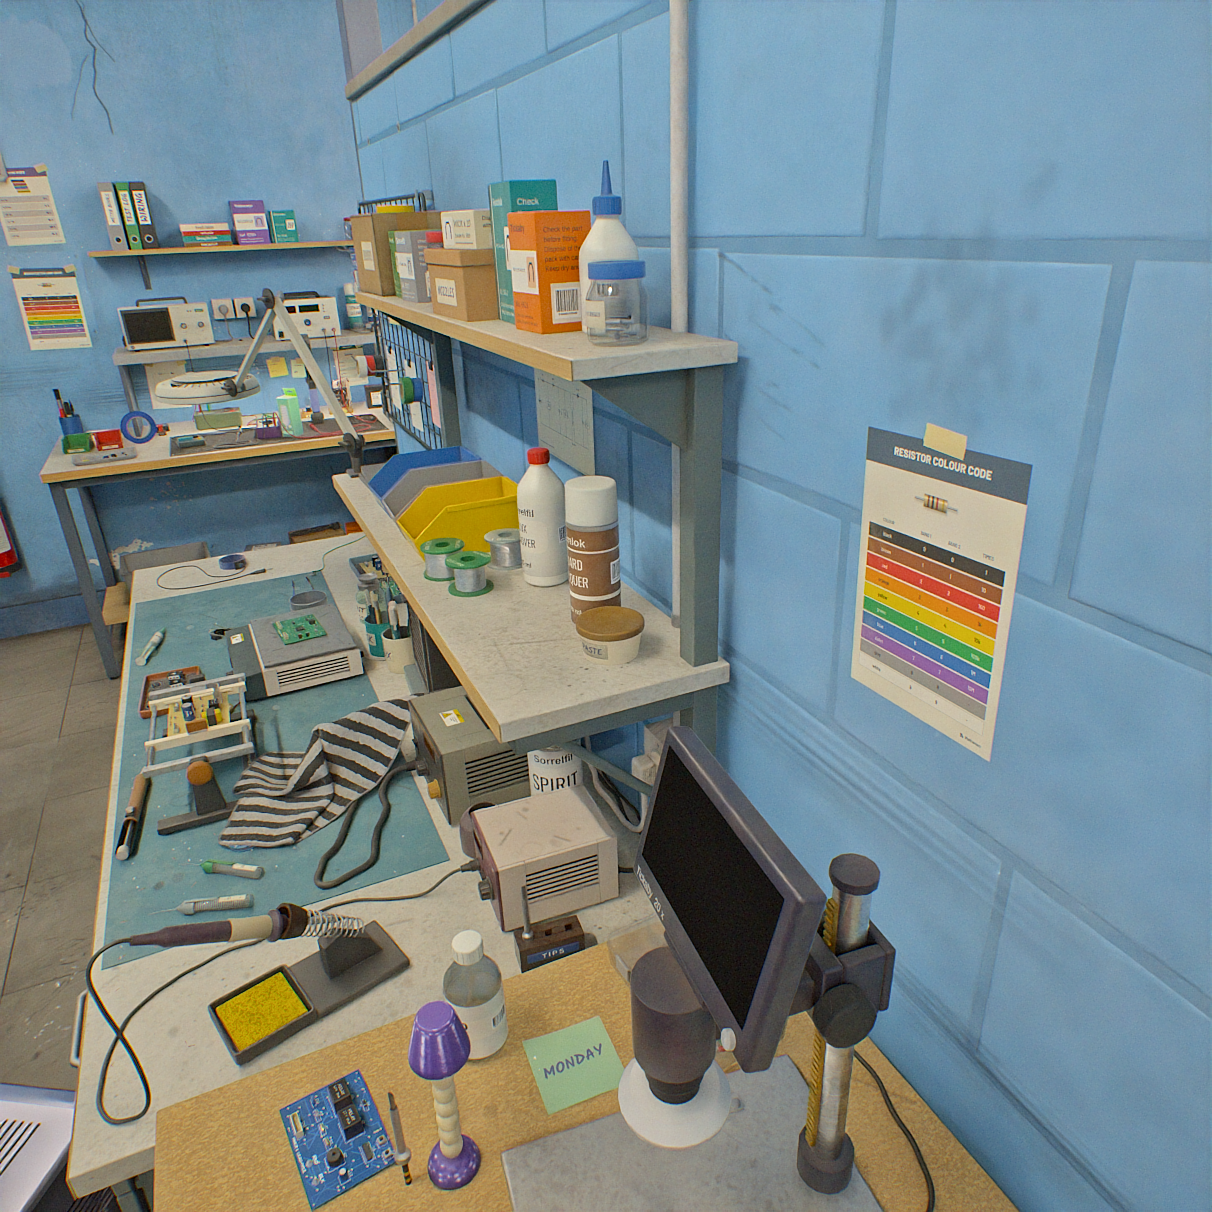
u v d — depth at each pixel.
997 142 0.505
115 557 3.791
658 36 0.803
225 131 3.405
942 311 0.567
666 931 0.552
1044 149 0.479
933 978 0.716
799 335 0.705
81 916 2.181
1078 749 0.538
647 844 0.583
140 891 1.119
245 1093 0.766
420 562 1.190
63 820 2.543
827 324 0.672
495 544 1.147
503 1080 0.769
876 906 0.768
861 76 0.588
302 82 3.453
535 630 0.981
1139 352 0.452
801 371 0.712
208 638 1.809
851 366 0.657
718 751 0.986
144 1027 0.929
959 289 0.551
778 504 0.781
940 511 0.600
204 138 3.385
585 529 0.919
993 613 0.575
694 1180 0.670
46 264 3.319
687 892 0.527
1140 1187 0.563
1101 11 0.436
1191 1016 0.504
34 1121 1.149
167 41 3.231
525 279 0.863
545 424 1.279
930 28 0.531
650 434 0.985
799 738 0.827
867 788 0.745
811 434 0.717
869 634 0.697
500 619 1.011
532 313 0.867
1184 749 0.475
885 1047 0.800
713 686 0.908
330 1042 0.904
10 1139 1.130
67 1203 1.151
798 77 0.644
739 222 0.747
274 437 3.345
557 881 1.035
